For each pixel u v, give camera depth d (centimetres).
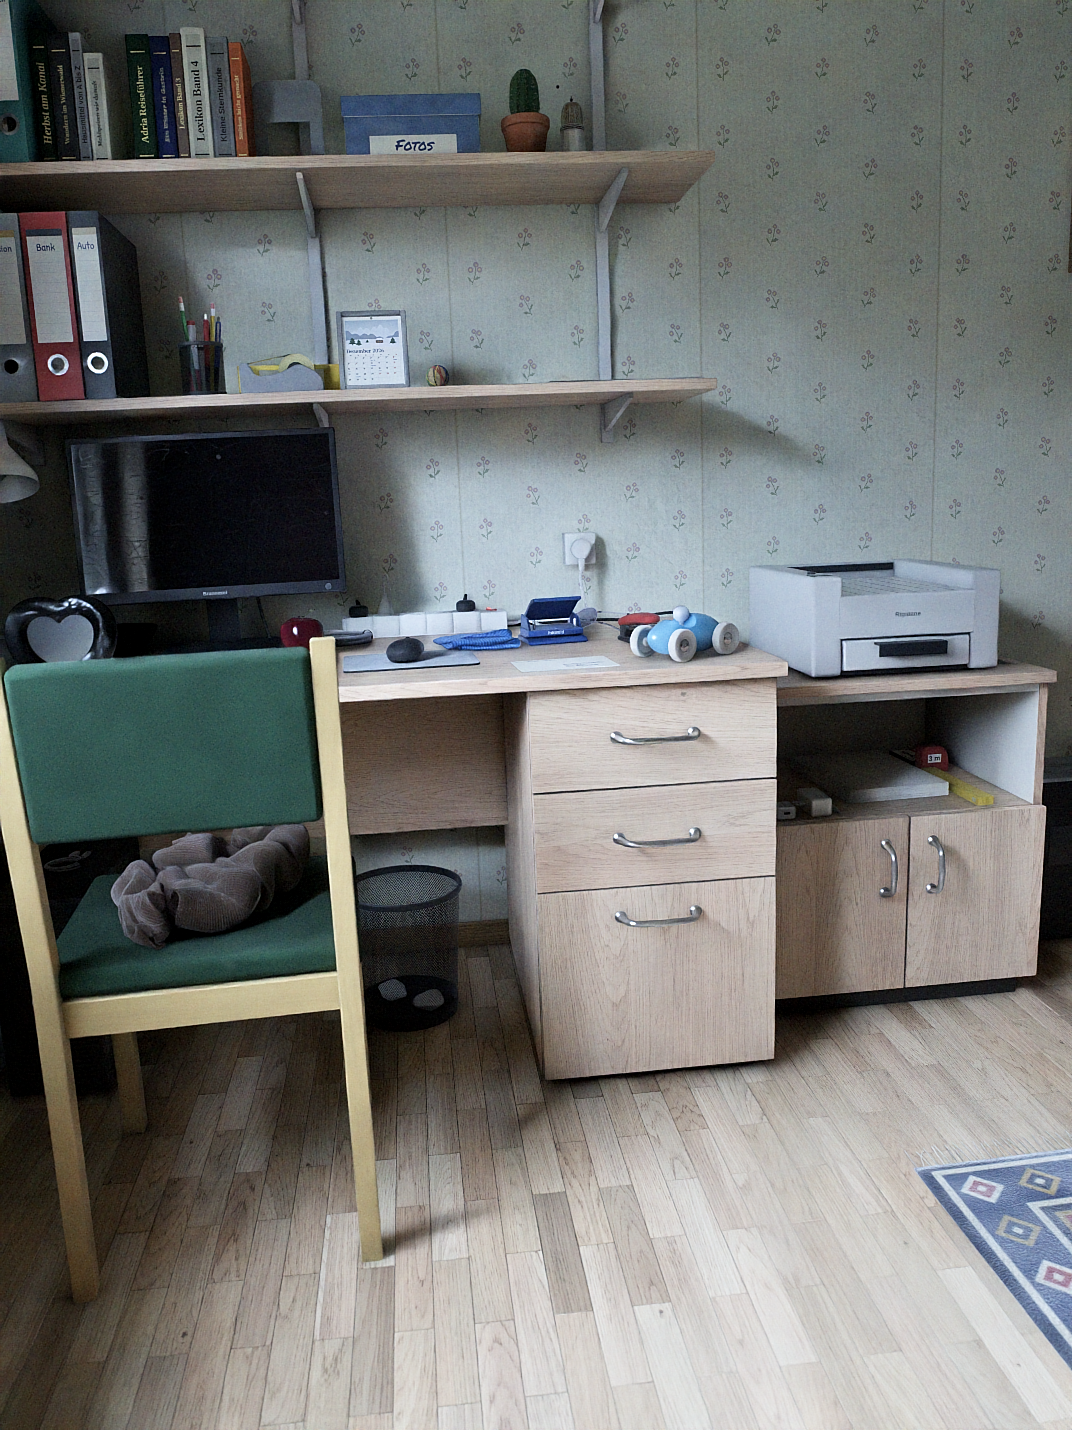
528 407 232.5
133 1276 148.1
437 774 229.3
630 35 220.1
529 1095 189.8
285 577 211.6
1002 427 243.7
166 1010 141.5
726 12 221.0
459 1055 204.5
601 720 176.9
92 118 190.2
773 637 222.1
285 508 210.1
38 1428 123.3
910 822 206.0
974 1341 130.5
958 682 201.0
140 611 232.5
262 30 213.0
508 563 238.5
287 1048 209.7
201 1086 197.0
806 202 230.0
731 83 223.8
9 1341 136.7
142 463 205.3
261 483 208.9
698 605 244.6
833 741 251.9
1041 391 243.1
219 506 208.2
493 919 254.1
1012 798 213.6
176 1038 215.3
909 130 229.2
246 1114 187.3
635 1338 133.7
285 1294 143.7
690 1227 153.8
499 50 218.2
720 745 179.8
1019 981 224.1
